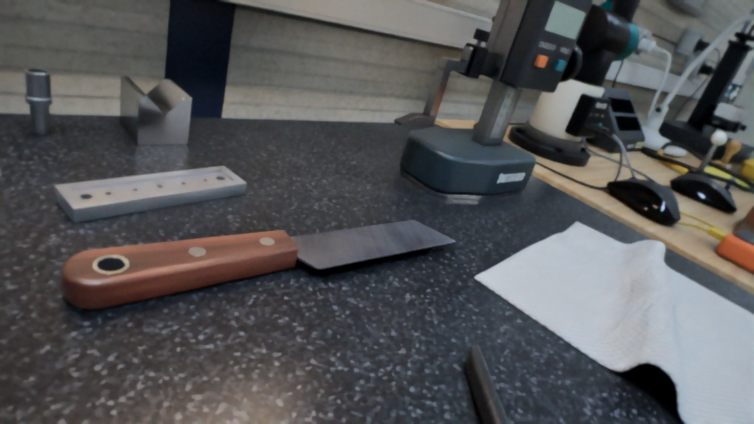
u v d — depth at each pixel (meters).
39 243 0.236
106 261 0.217
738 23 1.022
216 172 0.343
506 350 0.260
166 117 0.370
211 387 0.189
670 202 0.606
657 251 0.395
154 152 0.363
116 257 0.218
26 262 0.222
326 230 0.326
